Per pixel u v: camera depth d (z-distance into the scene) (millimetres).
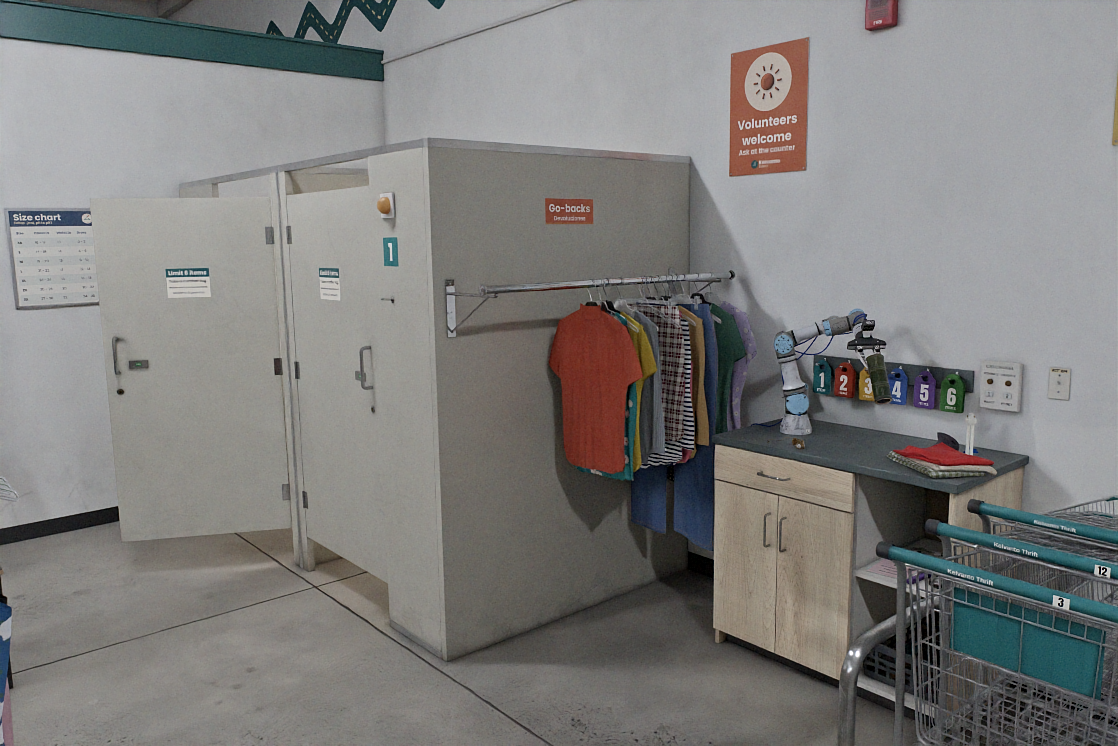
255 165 5878
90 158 5231
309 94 6072
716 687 3375
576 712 3214
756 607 3534
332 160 3919
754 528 3498
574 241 3834
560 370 3712
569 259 3826
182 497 4594
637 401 3494
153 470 4544
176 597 4326
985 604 1986
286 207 4345
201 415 4557
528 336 3720
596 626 3923
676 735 3055
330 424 4229
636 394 3452
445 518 3535
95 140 5239
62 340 5232
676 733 3067
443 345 3444
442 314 3426
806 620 3353
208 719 3209
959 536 2115
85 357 5323
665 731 3081
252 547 5021
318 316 4201
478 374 3569
